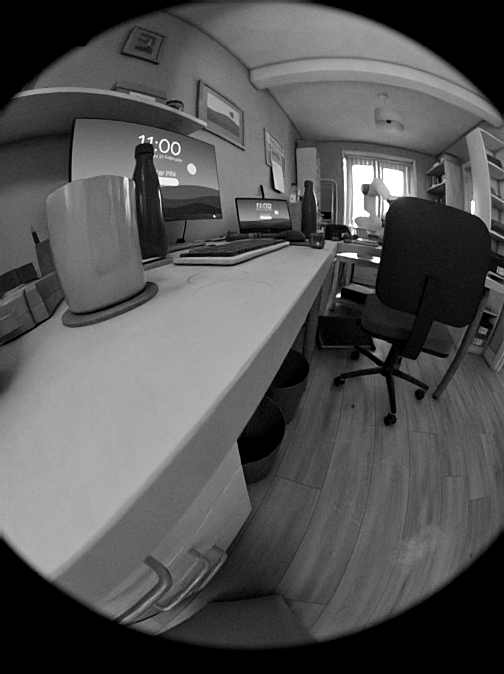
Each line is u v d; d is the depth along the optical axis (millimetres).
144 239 316
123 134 258
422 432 591
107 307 116
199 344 82
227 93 662
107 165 268
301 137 2117
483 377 713
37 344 81
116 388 57
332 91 849
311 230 718
